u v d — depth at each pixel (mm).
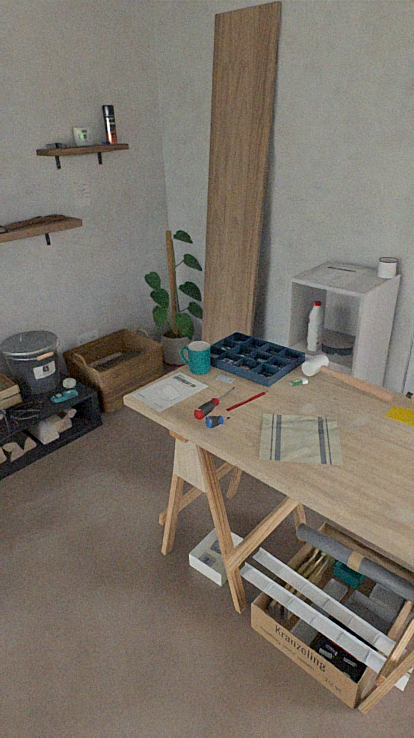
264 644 1589
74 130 2591
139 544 1976
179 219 3235
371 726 1370
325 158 2368
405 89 2015
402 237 2255
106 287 3100
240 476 2139
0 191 2426
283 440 1304
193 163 2965
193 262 3196
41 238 2666
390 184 2202
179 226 3261
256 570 1677
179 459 1544
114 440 2619
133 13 2663
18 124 2392
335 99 2228
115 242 3044
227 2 2415
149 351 2911
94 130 2704
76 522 2095
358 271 2335
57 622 1682
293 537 1983
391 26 1965
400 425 1350
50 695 1470
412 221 2196
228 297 2920
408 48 1953
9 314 2664
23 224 2426
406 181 2149
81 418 2758
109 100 2716
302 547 1778
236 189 2661
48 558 1928
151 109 2940
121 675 1516
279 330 2996
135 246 3173
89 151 2571
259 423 1380
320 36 2169
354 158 2270
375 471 1182
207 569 1805
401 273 2323
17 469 2409
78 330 3041
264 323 3060
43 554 1947
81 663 1553
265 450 1267
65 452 2538
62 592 1788
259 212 2598
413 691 1448
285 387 1556
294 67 2304
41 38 2349
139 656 1567
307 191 2503
